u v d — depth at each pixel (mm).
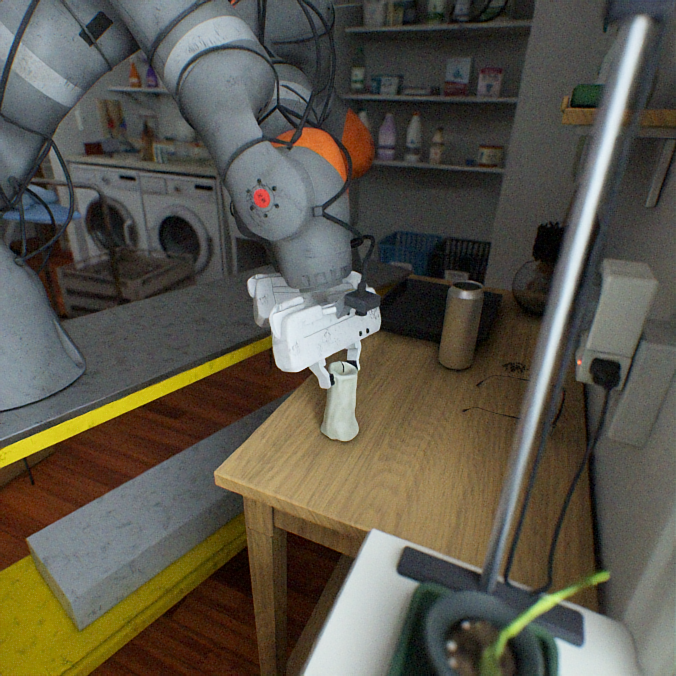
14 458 723
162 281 2491
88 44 634
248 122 537
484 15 2381
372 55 2856
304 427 729
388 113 2658
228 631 1234
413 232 3183
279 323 589
